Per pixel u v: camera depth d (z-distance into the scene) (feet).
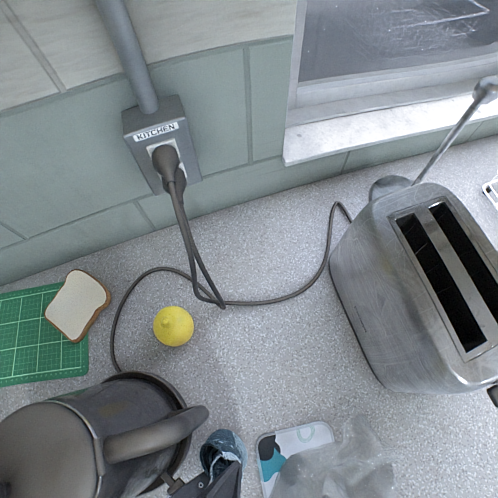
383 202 1.056
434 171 1.913
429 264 1.030
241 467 0.917
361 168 1.913
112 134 1.018
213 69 0.934
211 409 1.306
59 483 0.595
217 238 1.697
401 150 1.862
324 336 1.450
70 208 1.272
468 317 0.884
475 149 2.022
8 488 0.583
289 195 1.819
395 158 1.937
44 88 0.762
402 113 1.702
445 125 1.666
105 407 0.813
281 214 1.760
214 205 1.722
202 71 0.926
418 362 0.914
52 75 0.740
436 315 0.867
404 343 0.971
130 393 1.022
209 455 1.011
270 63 0.984
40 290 1.559
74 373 1.360
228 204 1.766
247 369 1.388
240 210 1.776
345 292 1.393
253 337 1.455
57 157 0.998
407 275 0.930
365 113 1.691
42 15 0.617
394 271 0.950
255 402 1.319
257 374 1.377
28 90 0.748
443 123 1.672
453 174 1.904
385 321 1.071
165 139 0.966
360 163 1.849
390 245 0.978
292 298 1.539
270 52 0.940
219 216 1.760
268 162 1.533
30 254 1.441
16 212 1.143
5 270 1.471
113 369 1.382
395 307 0.979
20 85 0.729
